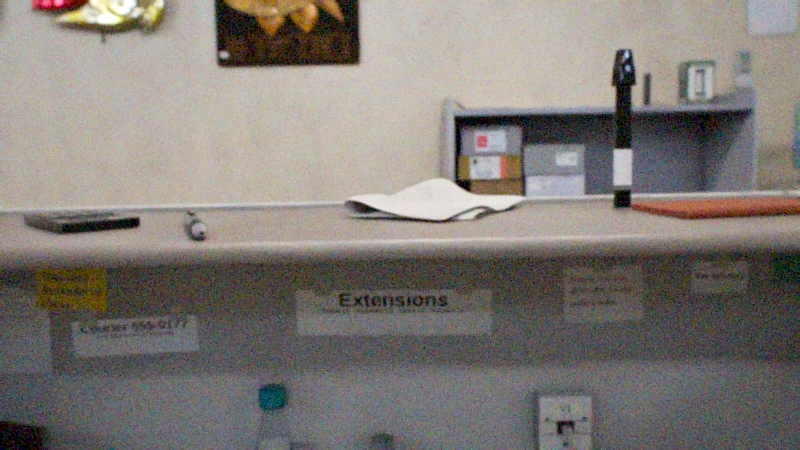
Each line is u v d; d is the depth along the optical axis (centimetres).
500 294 73.6
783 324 73.9
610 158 299.3
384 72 298.5
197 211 72.3
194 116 300.5
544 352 74.2
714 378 74.5
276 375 74.5
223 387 74.6
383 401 74.8
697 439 75.2
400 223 56.7
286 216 64.8
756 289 73.5
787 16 295.1
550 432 72.8
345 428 75.1
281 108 300.1
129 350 74.1
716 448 75.3
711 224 51.4
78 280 73.3
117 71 298.5
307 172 302.9
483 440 75.2
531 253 46.6
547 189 268.0
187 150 301.9
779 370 74.4
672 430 75.1
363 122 300.7
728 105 257.4
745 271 73.2
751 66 298.3
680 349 74.2
